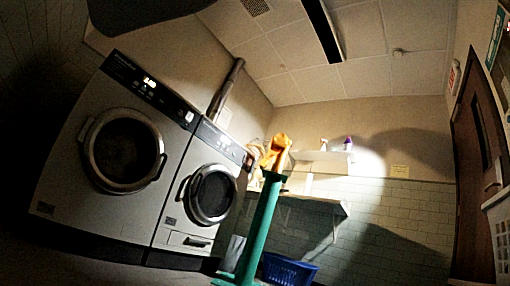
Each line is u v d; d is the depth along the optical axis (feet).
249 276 4.450
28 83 1.961
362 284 5.173
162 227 3.634
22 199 2.792
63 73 3.267
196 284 3.665
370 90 7.124
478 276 2.313
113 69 2.575
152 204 3.448
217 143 4.605
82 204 2.431
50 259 1.819
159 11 1.133
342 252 5.962
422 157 5.445
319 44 6.041
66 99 3.467
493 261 1.941
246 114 8.958
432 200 4.817
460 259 3.378
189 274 4.127
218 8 5.618
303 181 7.908
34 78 2.083
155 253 3.606
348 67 6.518
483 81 2.427
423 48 4.386
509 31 0.993
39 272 1.431
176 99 3.640
